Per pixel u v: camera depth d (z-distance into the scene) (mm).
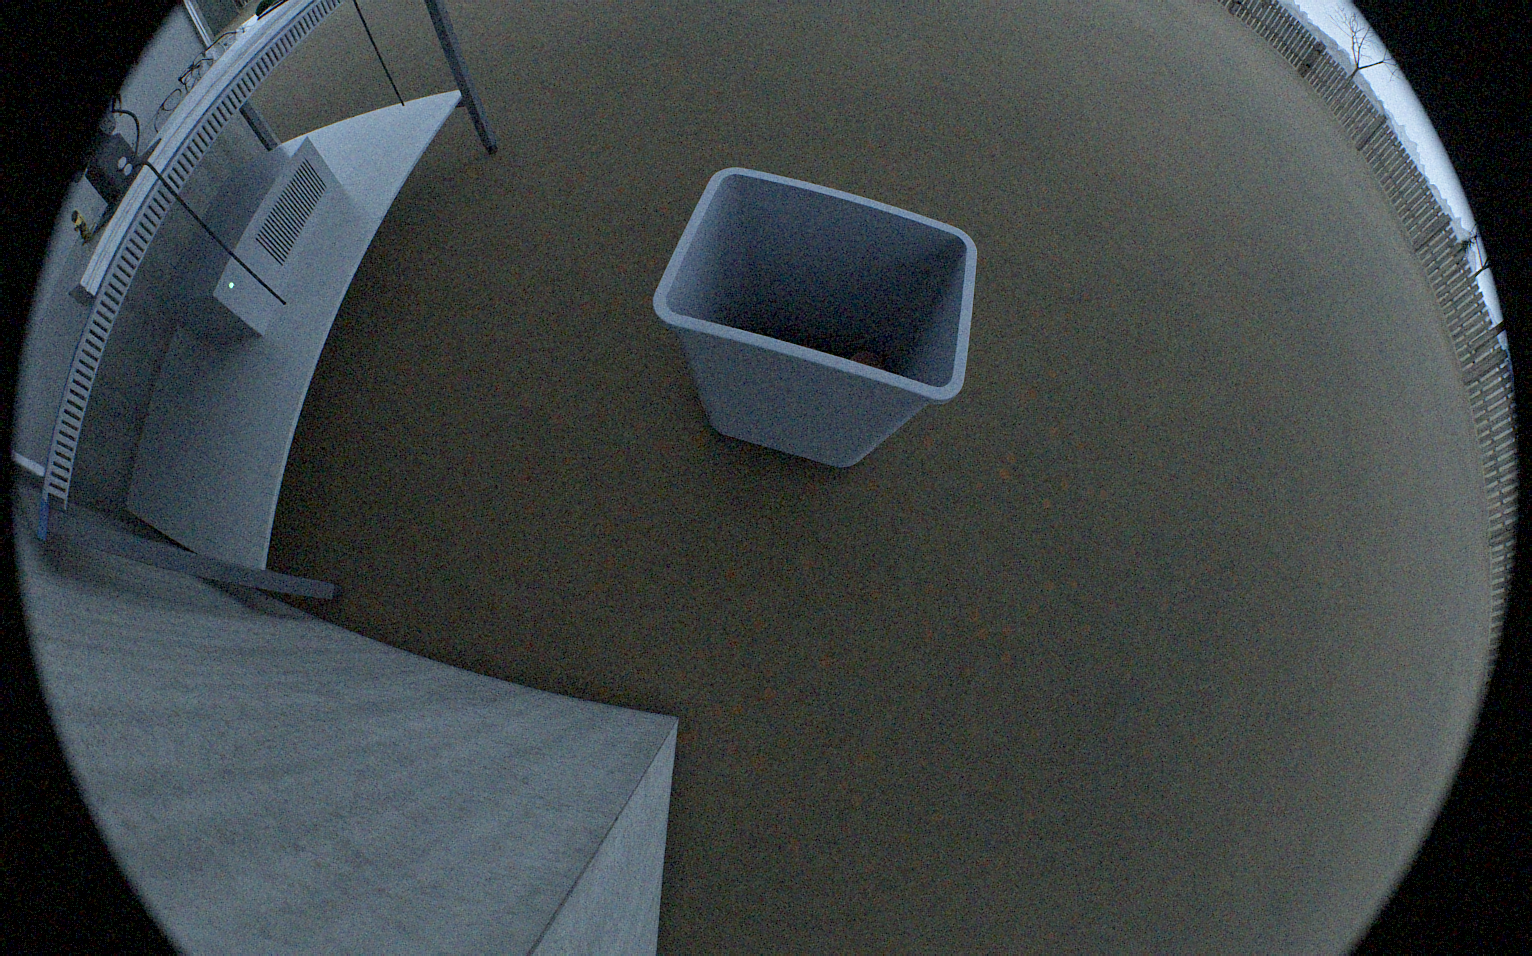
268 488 687
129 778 77
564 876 253
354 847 187
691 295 682
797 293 864
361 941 112
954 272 669
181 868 63
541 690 864
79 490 460
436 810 286
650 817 582
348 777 272
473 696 680
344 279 803
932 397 571
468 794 336
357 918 127
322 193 821
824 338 968
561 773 456
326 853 165
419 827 250
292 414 725
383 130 930
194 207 760
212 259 596
